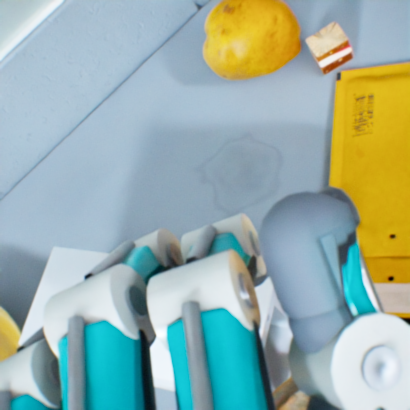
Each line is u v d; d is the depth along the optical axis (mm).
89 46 604
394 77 505
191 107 593
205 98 591
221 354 65
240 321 69
